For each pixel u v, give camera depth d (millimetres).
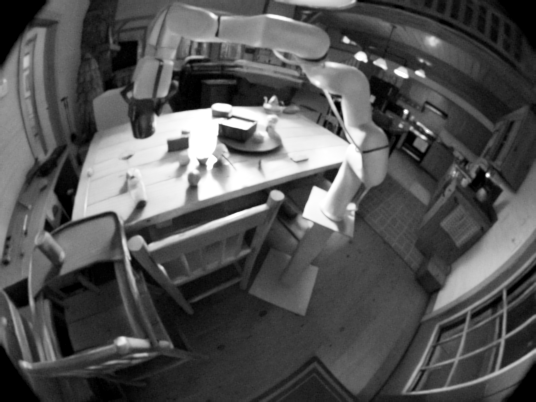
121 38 2994
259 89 1949
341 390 749
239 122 1061
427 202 2762
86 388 217
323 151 1218
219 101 2580
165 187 685
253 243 743
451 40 879
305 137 1329
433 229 1621
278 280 1287
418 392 435
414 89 3541
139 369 615
